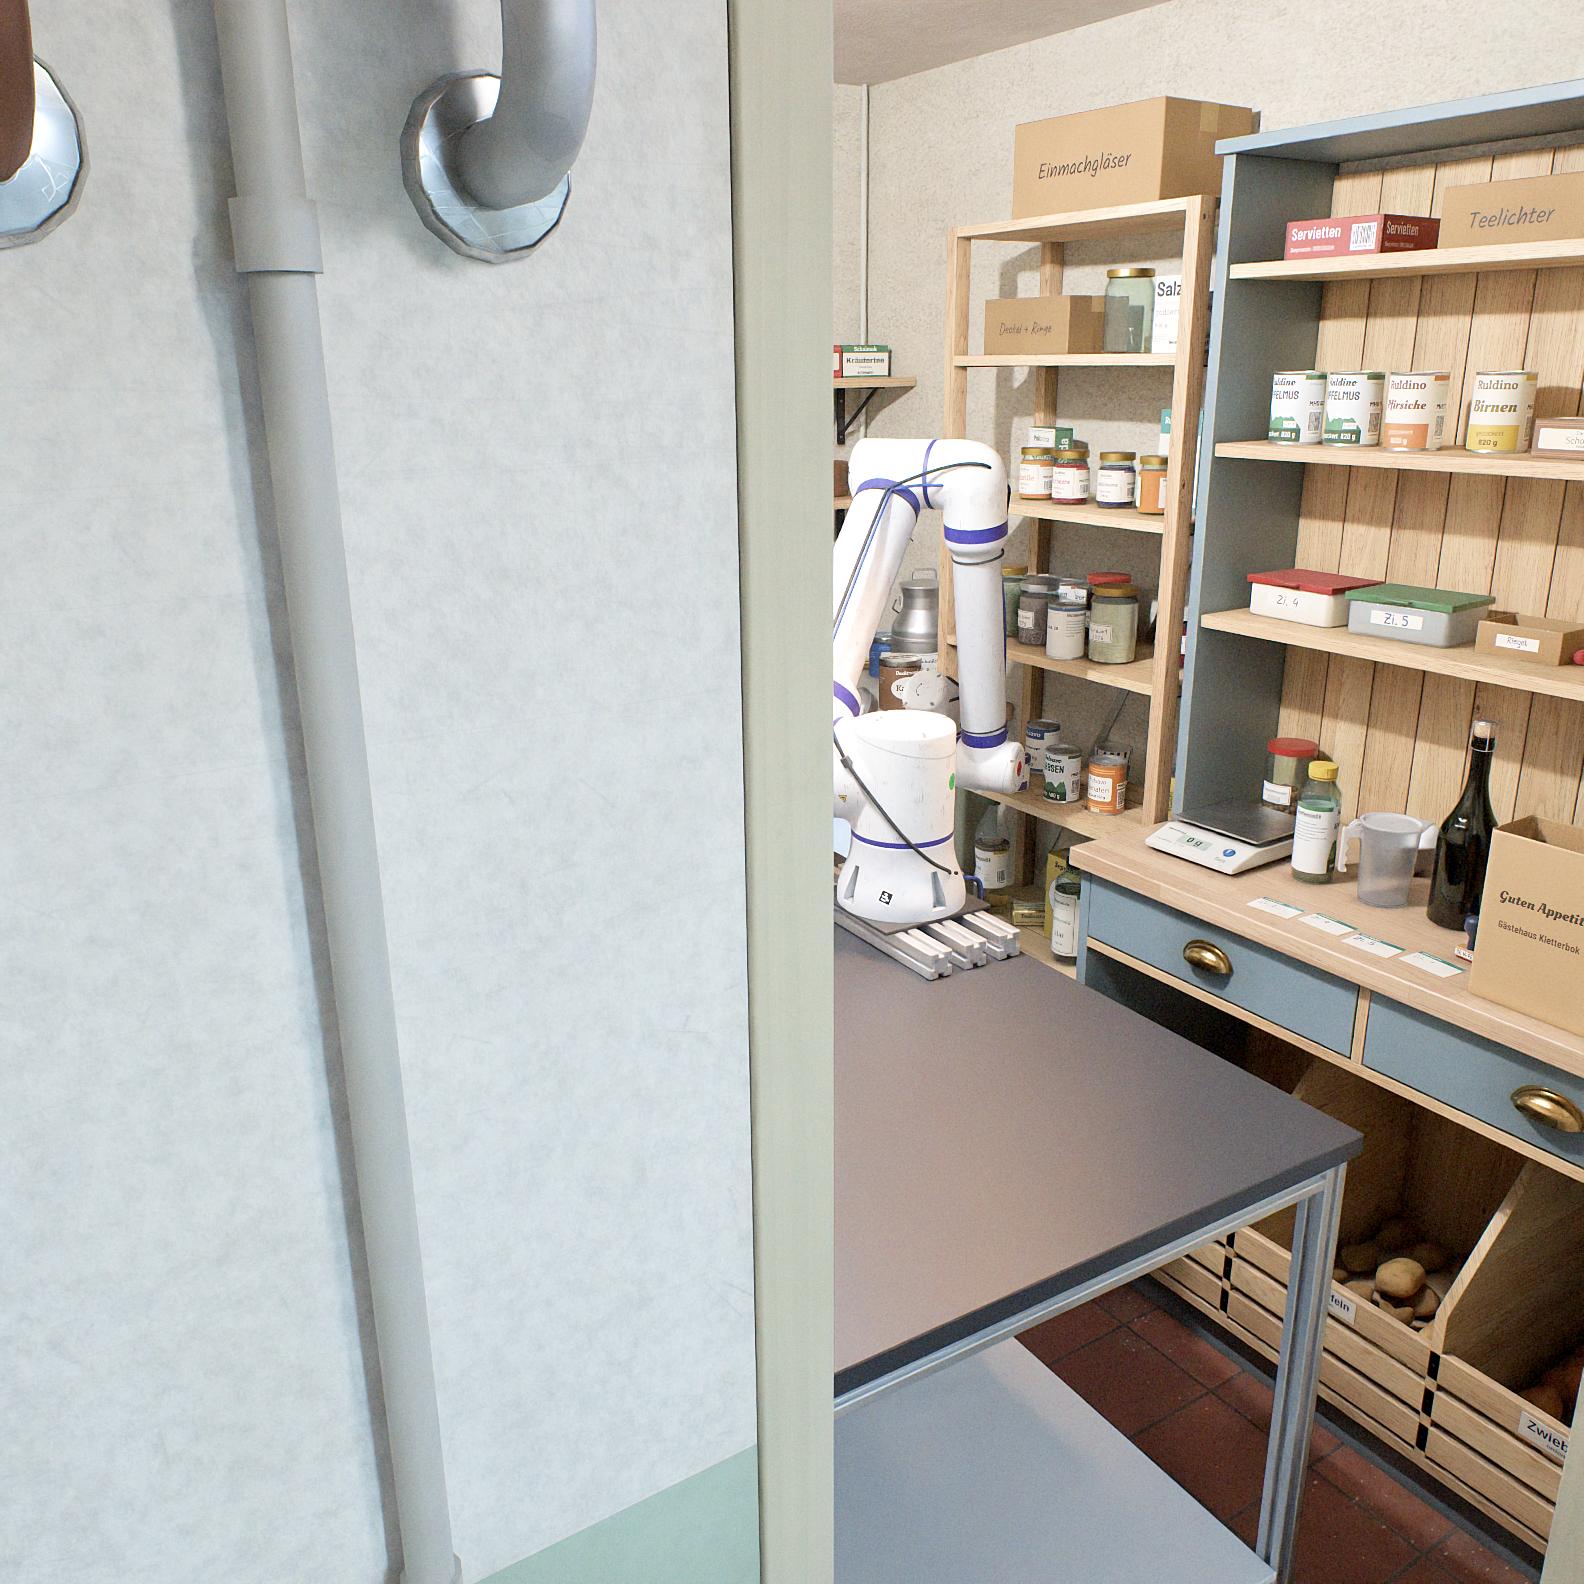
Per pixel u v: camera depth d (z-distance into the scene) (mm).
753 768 450
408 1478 427
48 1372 377
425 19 343
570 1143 452
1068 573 3069
